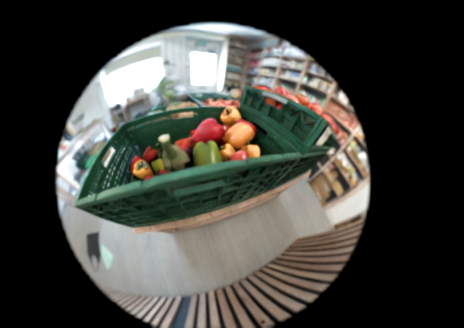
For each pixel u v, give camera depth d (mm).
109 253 397
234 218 794
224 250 629
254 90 257
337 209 580
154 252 550
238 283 442
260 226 754
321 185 889
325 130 108
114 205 114
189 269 515
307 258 285
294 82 693
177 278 453
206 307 233
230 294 315
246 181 222
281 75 824
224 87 1919
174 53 784
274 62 671
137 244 552
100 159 144
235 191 239
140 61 663
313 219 764
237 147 265
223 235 703
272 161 156
